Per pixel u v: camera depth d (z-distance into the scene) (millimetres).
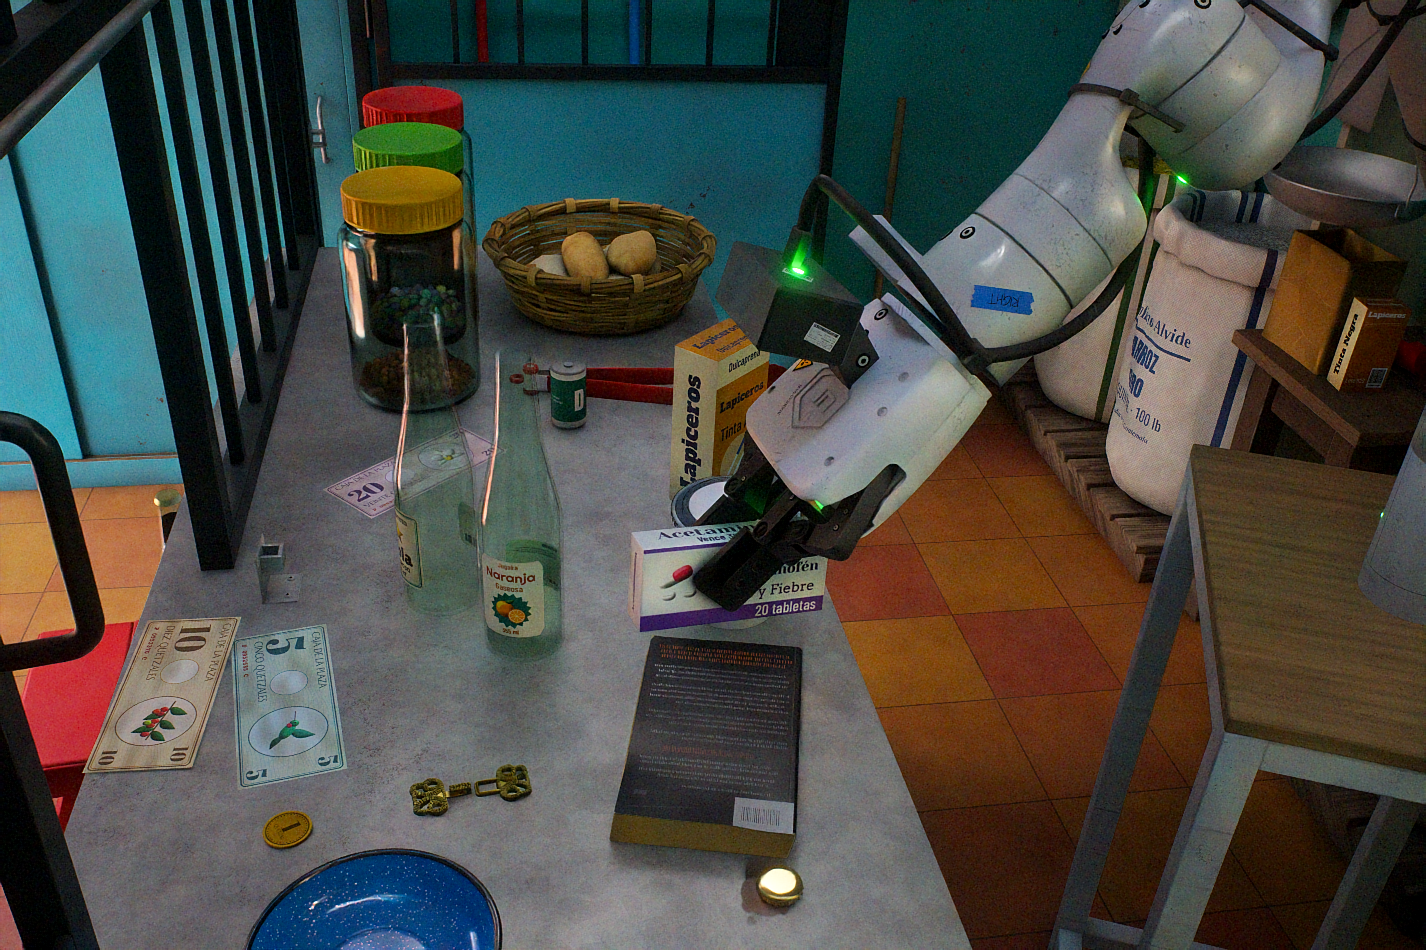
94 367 2616
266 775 803
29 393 2607
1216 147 595
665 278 1325
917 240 3102
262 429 1133
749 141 2517
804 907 736
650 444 1186
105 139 2384
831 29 2433
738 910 731
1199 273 2435
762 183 2568
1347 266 2043
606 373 1264
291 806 782
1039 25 2871
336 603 958
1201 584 1169
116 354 2609
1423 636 1066
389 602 962
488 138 2429
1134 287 2811
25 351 2559
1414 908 1854
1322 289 2112
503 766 815
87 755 1450
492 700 874
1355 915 1556
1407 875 1864
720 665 885
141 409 2682
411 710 861
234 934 701
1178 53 578
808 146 2543
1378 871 1513
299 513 1059
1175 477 2602
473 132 2418
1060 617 2510
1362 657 1037
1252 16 634
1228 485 1265
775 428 649
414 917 708
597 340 1373
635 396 1241
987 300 600
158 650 900
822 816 797
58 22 635
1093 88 595
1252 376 2288
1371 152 2155
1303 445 2471
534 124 2429
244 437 1112
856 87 2877
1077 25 2885
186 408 910
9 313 2513
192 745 821
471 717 858
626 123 2457
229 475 1058
